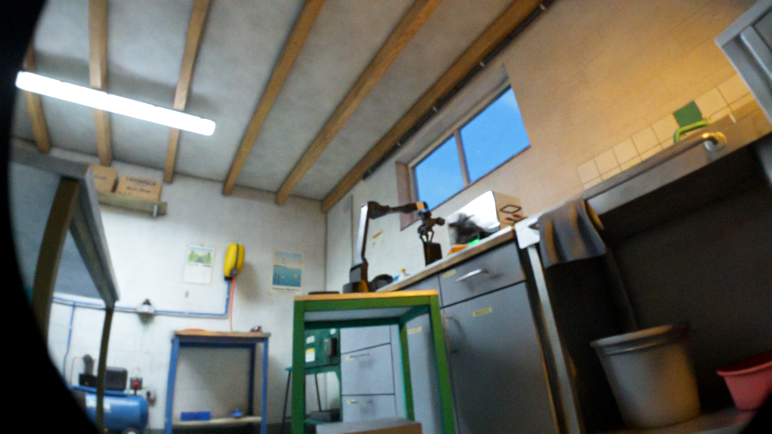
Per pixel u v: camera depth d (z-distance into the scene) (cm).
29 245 88.4
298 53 251.8
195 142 323.5
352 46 252.2
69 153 304.0
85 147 305.9
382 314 146.2
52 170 59.6
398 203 313.7
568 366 101.5
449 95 276.3
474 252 139.0
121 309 279.7
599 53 181.0
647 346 90.8
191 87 264.9
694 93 138.8
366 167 367.7
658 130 148.2
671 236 136.1
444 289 151.5
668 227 137.8
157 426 254.4
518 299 120.0
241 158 329.1
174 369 244.7
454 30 249.9
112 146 311.0
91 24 187.4
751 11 31.5
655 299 135.6
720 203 123.6
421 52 264.0
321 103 299.5
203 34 226.3
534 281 122.5
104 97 232.3
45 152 281.1
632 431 87.8
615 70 171.6
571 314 126.3
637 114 158.3
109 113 274.0
